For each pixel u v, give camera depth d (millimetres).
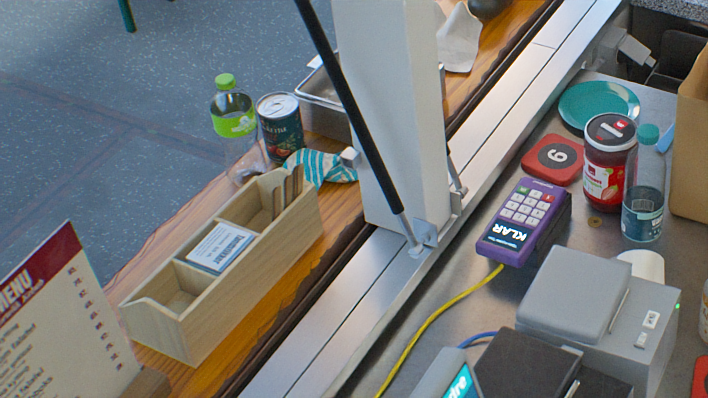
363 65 1542
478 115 1957
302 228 1711
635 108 2034
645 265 1650
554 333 1507
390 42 1492
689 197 1806
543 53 2094
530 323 1508
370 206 1729
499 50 2134
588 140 1763
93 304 1412
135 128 3400
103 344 1442
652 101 2069
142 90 3538
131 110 3464
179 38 3748
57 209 3137
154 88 3546
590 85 2084
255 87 3553
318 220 1746
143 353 1589
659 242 1799
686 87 1731
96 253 3012
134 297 1580
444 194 1721
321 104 1890
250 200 1763
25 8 3876
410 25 1469
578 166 1910
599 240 1802
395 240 1730
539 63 2071
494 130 1933
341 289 1655
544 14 2193
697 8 2224
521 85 2021
